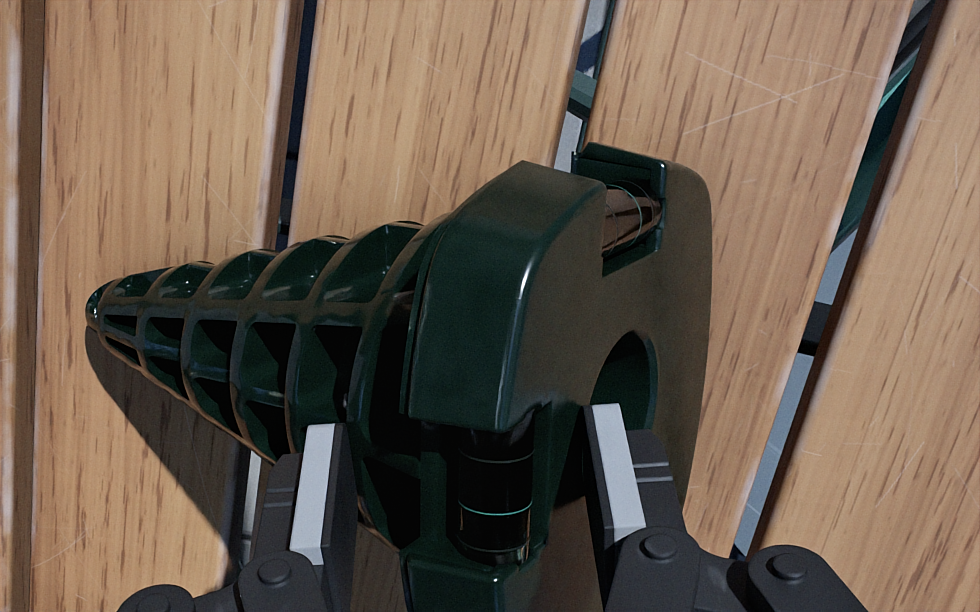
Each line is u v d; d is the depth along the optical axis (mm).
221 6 282
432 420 201
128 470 341
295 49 293
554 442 215
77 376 331
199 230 306
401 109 283
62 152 305
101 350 326
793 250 277
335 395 249
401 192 291
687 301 262
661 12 262
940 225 268
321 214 297
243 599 185
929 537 299
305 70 1014
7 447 347
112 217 310
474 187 287
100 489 345
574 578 236
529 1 267
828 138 266
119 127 299
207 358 271
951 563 300
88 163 305
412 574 214
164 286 285
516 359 195
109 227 311
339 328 249
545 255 197
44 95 300
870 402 288
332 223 298
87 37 292
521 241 197
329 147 290
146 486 342
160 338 285
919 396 285
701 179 254
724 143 271
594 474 204
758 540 313
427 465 216
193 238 307
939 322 277
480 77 276
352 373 228
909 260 273
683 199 247
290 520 207
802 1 256
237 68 287
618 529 192
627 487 200
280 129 297
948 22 252
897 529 300
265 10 280
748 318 286
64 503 350
